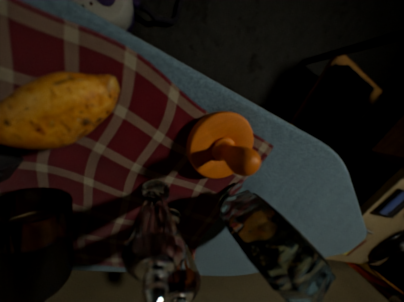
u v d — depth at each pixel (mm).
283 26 883
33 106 102
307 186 270
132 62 142
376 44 665
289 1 835
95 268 264
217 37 849
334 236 374
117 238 241
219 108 177
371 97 968
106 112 135
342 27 944
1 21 116
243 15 825
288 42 926
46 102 103
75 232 220
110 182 194
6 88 134
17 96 101
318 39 950
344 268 730
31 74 133
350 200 315
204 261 317
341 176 275
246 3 805
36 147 121
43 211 190
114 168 185
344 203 316
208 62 896
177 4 739
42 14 118
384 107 949
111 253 253
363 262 758
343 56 817
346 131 1057
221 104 176
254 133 201
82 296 268
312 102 893
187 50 850
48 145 122
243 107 182
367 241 653
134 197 210
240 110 183
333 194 295
